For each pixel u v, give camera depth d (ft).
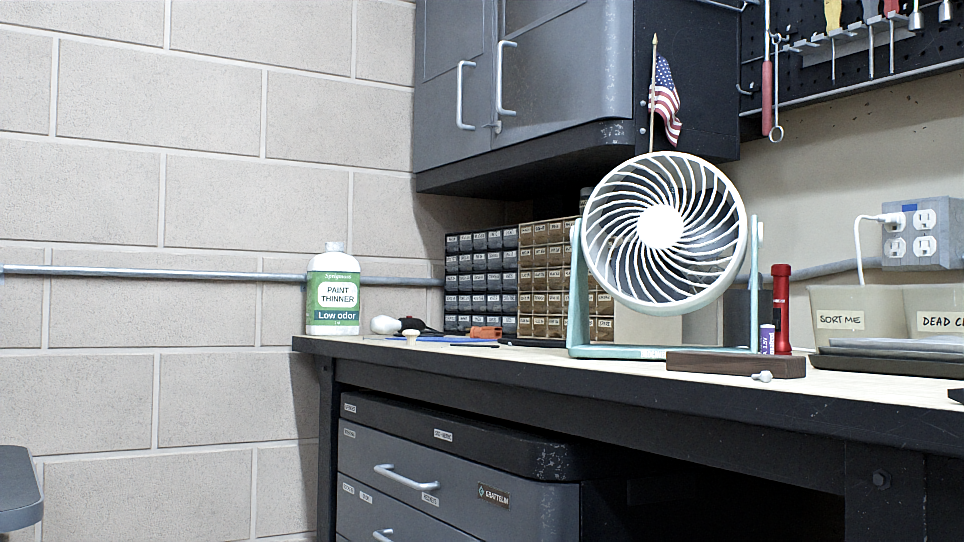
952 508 2.120
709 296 3.446
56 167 5.406
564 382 3.195
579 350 3.540
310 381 6.196
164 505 5.671
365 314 6.424
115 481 5.525
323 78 6.325
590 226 3.774
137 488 5.590
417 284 6.593
